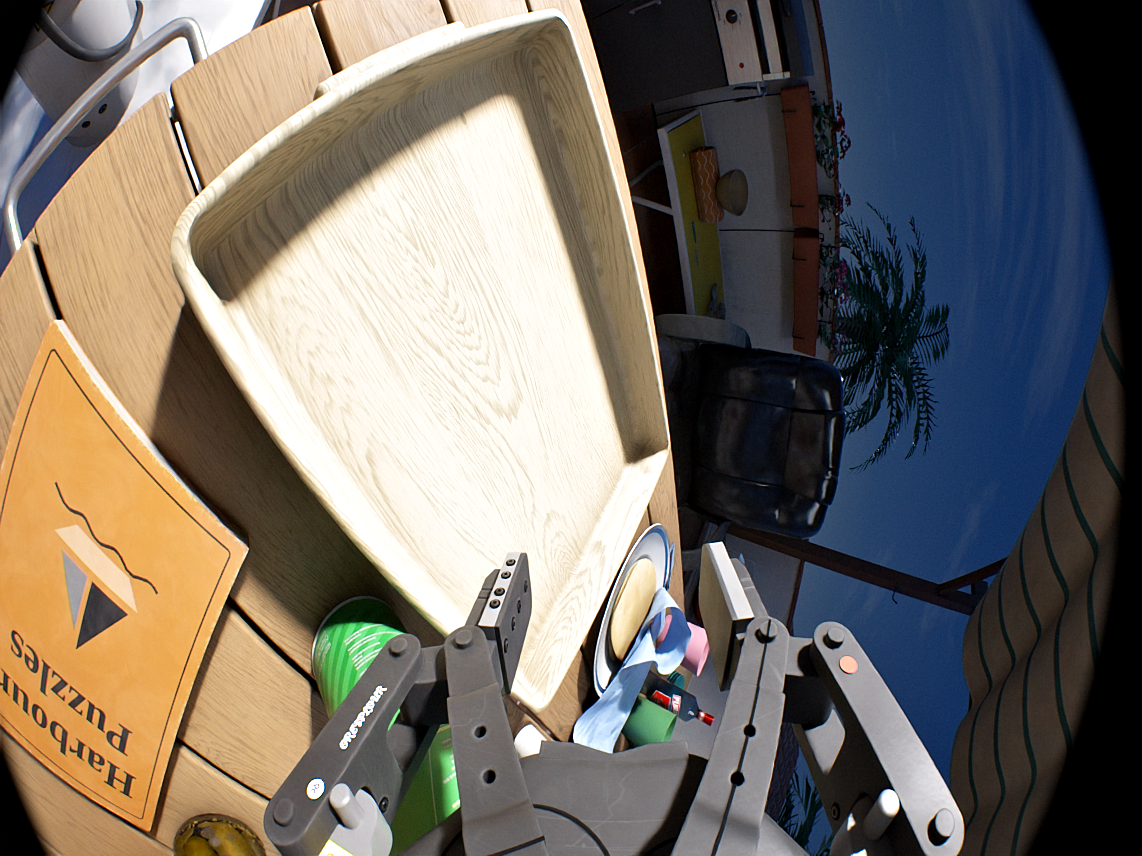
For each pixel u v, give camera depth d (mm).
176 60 132
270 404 113
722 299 2001
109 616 72
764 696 53
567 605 329
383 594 204
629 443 394
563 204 266
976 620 694
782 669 61
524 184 235
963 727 539
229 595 133
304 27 114
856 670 52
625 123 1559
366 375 175
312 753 56
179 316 104
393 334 184
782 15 706
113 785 54
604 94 296
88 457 67
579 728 422
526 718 338
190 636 107
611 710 459
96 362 72
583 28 261
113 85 56
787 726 3775
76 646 54
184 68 141
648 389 358
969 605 838
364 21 137
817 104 1116
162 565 97
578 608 323
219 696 124
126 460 83
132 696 77
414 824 91
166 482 99
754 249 1788
